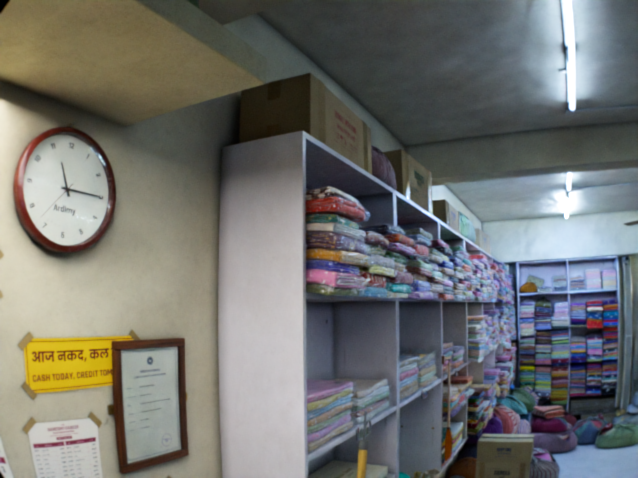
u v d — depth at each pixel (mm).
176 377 1271
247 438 1371
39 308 913
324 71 2270
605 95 2354
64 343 962
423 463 2697
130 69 873
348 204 1432
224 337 1446
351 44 2015
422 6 1708
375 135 2856
